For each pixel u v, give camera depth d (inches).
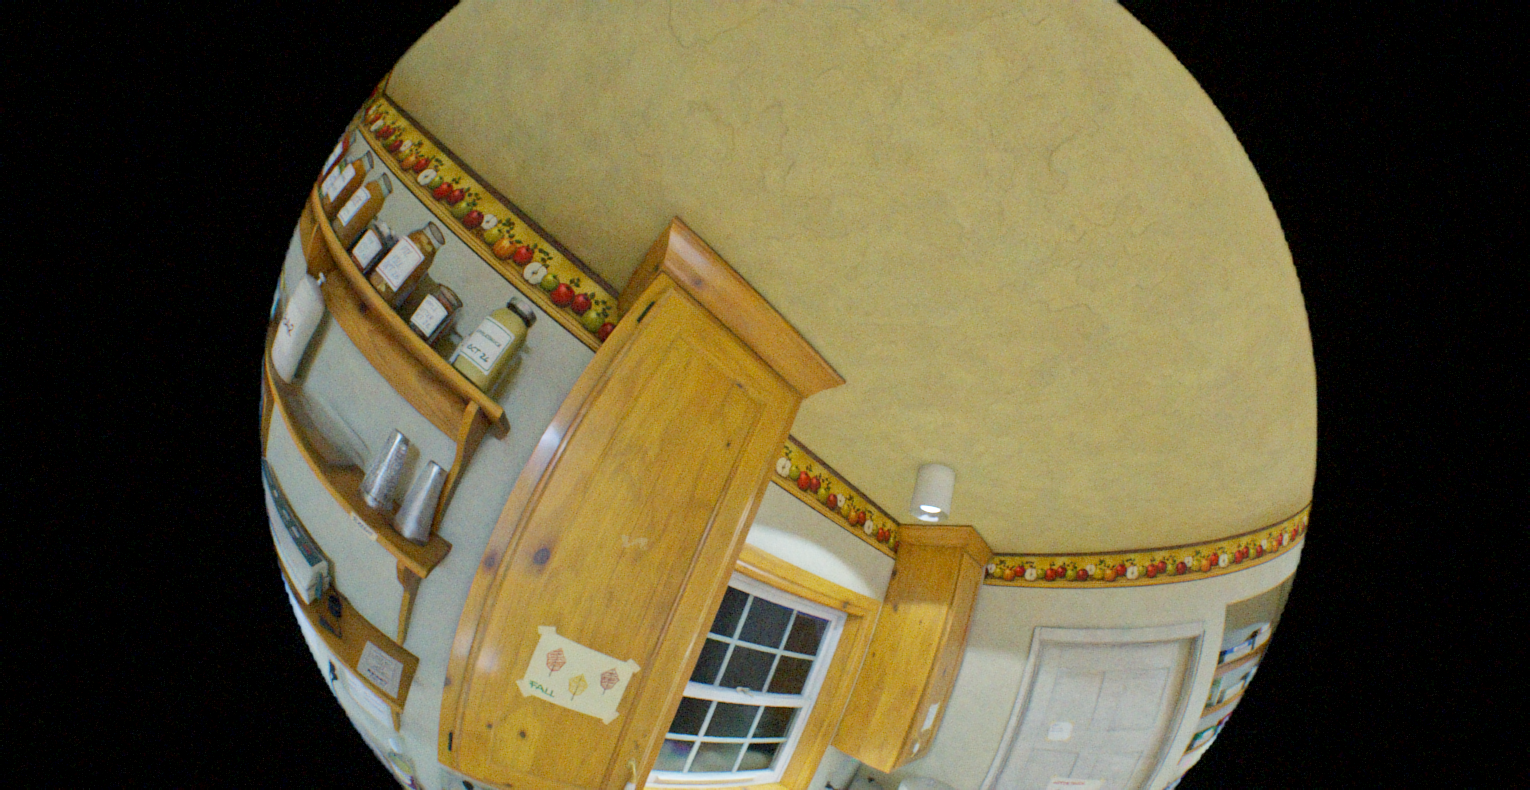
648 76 12.48
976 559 55.92
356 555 10.97
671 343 22.28
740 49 10.67
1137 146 6.70
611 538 18.13
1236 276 6.36
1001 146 11.13
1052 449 27.86
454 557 18.58
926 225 16.76
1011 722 35.66
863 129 13.29
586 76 12.25
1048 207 12.43
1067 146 9.25
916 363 26.52
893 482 46.65
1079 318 16.56
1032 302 17.57
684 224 22.07
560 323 27.91
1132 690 24.90
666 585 19.87
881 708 42.31
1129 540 35.54
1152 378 16.17
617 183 20.12
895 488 48.12
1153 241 9.85
